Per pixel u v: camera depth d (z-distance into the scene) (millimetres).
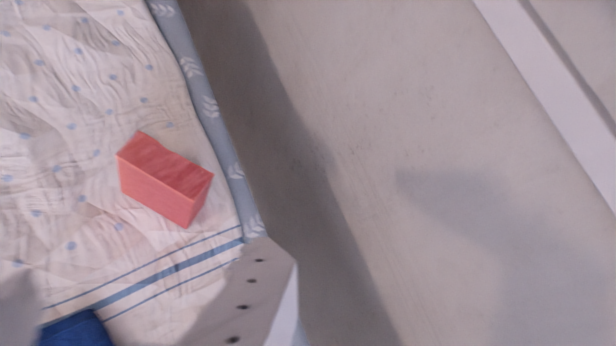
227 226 331
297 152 559
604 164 200
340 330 580
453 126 297
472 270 317
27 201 292
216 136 365
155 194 284
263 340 71
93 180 313
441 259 346
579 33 207
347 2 374
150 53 377
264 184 722
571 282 245
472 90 274
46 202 296
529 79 224
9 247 277
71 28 360
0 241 276
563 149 229
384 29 338
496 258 292
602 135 198
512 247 277
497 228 285
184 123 357
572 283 244
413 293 396
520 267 275
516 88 245
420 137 332
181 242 314
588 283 235
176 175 267
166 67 376
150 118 350
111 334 274
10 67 328
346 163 448
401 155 359
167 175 265
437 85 301
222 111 849
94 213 302
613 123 201
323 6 411
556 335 263
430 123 318
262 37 567
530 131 244
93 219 299
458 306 342
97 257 291
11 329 90
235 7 632
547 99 218
